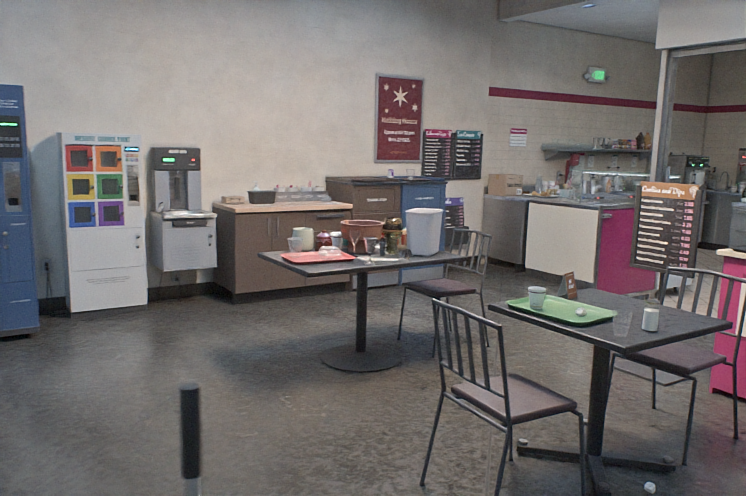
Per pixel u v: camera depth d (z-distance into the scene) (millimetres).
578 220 6776
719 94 10143
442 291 4524
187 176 5834
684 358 3178
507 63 7881
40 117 5225
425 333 5073
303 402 3666
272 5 6145
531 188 8399
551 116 8436
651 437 3329
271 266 5892
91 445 3102
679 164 9259
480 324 2371
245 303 5888
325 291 6336
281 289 6067
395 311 5726
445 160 7557
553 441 3253
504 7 7594
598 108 8916
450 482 2832
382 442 3196
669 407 3725
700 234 9672
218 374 4078
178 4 5677
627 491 2797
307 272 3691
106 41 5406
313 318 5434
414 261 4111
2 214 4485
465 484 2818
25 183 4533
